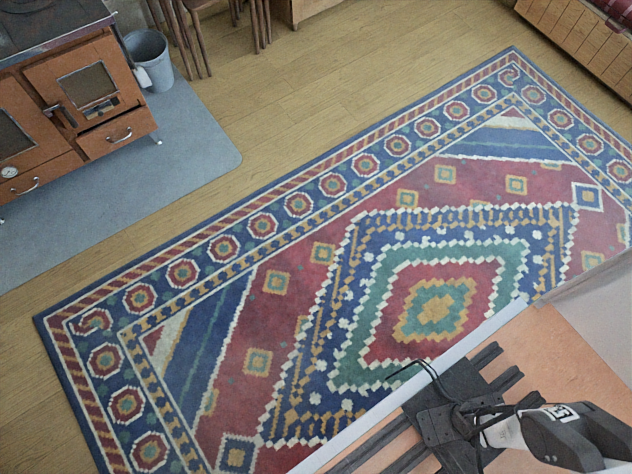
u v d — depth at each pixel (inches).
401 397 38.62
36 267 73.96
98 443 63.20
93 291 72.48
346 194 81.38
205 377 67.35
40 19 56.23
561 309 41.54
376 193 81.65
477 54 97.27
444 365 39.86
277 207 79.85
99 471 61.77
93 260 74.95
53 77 59.40
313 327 70.96
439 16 101.98
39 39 54.79
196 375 67.43
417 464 35.30
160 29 92.05
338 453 36.68
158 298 72.26
